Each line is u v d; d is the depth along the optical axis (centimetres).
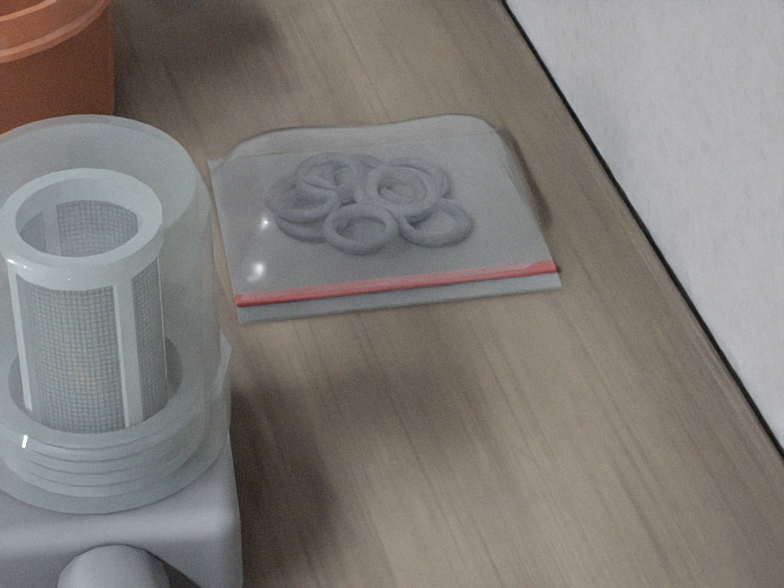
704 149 39.1
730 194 38.3
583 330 39.8
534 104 45.4
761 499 36.5
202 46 46.9
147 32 47.3
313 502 36.4
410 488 36.6
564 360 39.2
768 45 35.7
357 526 35.9
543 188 43.1
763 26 35.7
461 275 40.7
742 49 36.7
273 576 35.1
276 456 37.2
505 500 36.4
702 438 37.6
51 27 40.9
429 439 37.5
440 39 47.2
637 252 41.6
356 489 36.6
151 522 33.0
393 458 37.2
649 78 41.2
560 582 35.0
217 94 45.5
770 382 38.0
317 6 48.2
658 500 36.5
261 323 39.9
